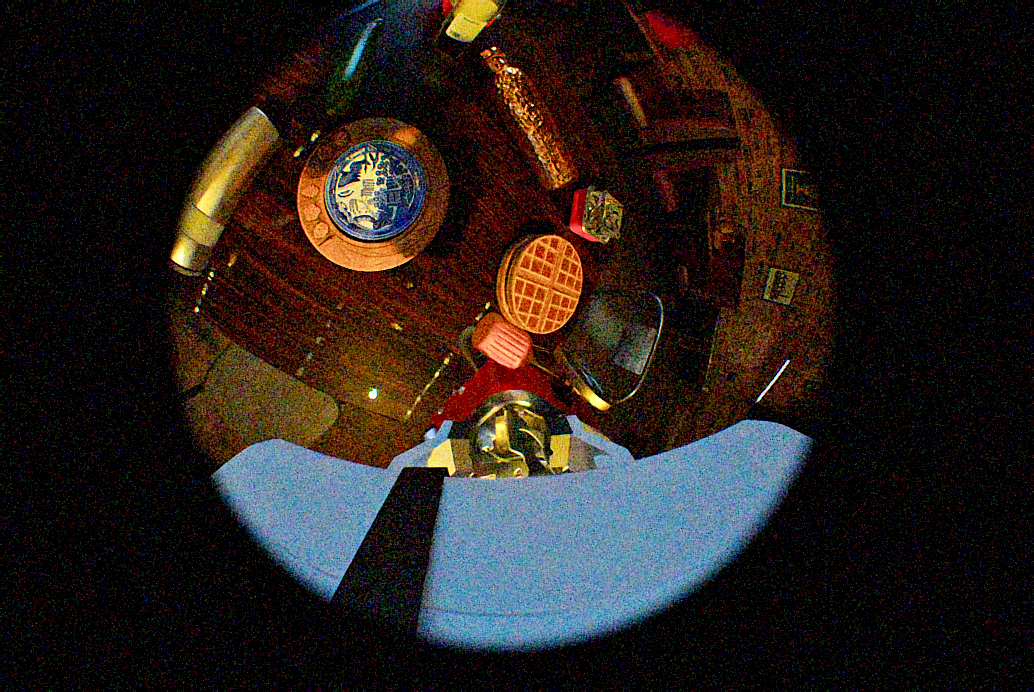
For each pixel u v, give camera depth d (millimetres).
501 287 369
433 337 343
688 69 997
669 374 4244
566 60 1148
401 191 259
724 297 1879
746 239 1991
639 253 2184
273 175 166
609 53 1356
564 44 1105
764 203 1448
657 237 2423
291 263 210
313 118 170
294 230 203
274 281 200
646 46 1053
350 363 278
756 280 2236
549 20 960
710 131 853
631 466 51
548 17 944
